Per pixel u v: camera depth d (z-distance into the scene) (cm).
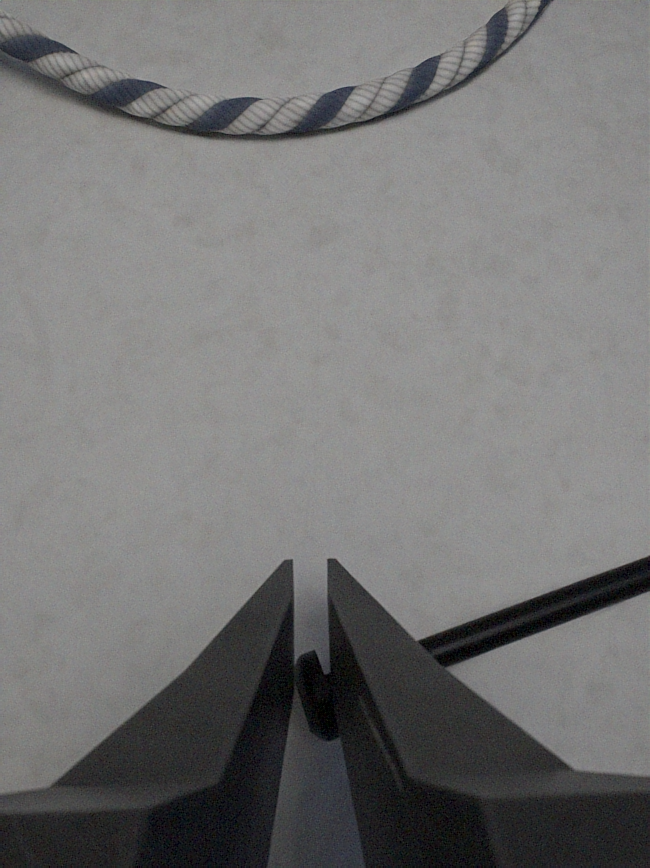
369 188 16.1
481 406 14.6
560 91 17.2
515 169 16.4
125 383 14.5
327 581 12.2
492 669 13.0
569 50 17.6
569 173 16.4
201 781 6.7
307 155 16.3
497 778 6.2
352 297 15.2
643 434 14.5
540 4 17.2
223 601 13.2
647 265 15.7
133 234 15.5
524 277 15.5
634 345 15.1
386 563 13.5
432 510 13.8
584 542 13.7
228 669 8.7
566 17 17.9
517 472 14.1
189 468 13.9
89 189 15.9
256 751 8.5
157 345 14.7
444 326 15.1
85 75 15.7
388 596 13.3
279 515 13.7
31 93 16.6
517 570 13.5
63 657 12.8
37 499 13.7
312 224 15.8
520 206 16.1
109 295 15.1
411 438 14.3
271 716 9.4
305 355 14.8
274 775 9.8
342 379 14.6
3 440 14.0
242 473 14.0
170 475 13.9
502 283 15.5
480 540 13.7
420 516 13.8
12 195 15.8
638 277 15.6
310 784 12.3
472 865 5.1
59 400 14.3
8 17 15.7
